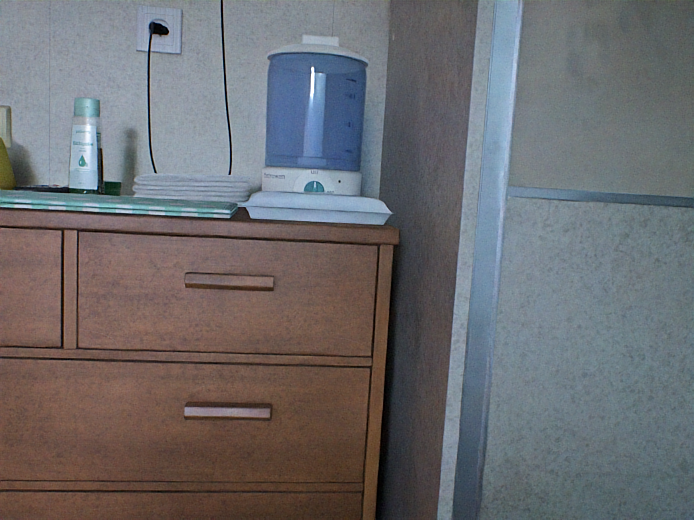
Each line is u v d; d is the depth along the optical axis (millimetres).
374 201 856
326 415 834
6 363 782
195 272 788
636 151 706
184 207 798
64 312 784
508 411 728
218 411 796
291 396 826
